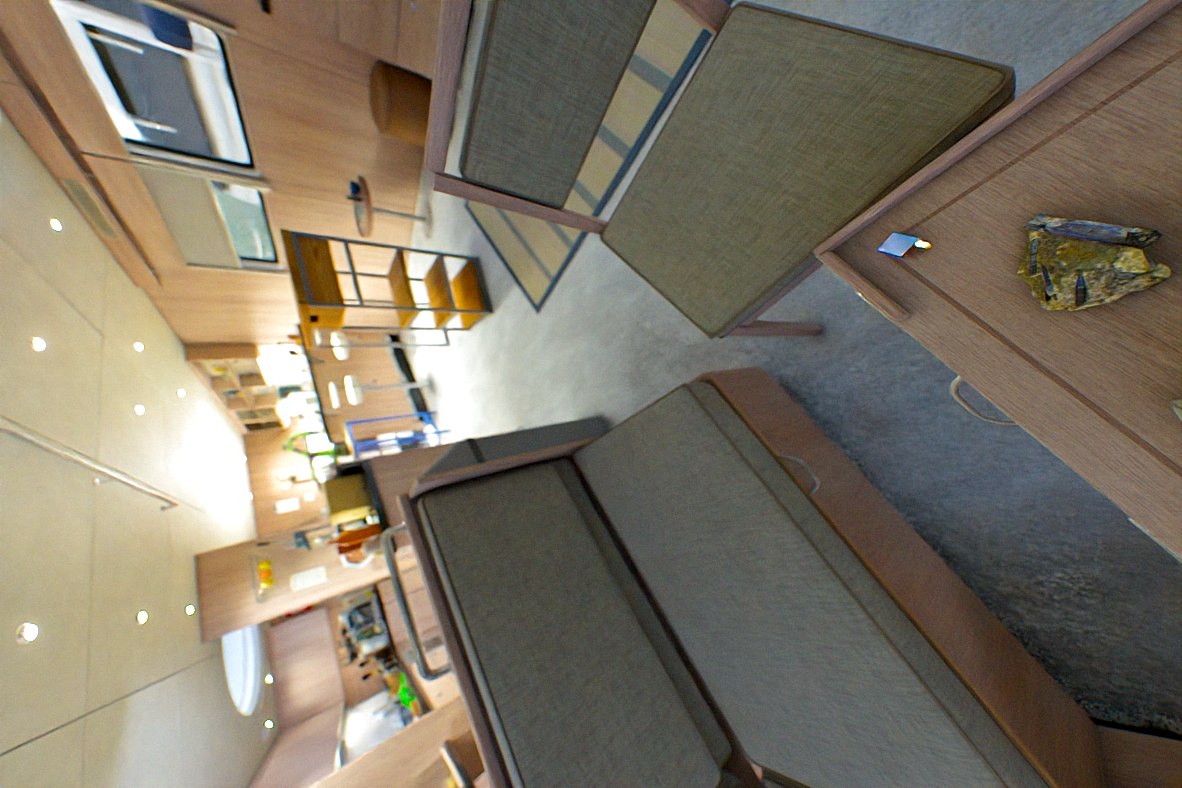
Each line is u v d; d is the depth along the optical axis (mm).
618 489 938
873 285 382
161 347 2983
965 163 322
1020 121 294
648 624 921
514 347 2190
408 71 2020
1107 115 264
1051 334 304
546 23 450
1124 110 259
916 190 349
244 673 3360
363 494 1772
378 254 3371
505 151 567
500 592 791
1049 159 287
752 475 638
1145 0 503
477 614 751
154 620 1917
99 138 1978
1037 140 290
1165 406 270
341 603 4261
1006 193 307
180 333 3431
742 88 493
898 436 816
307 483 5107
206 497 3130
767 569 645
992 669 596
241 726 2653
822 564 573
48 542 1370
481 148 552
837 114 421
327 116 2275
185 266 2799
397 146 2573
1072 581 659
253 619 2539
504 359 2332
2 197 1595
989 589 749
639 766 702
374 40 1739
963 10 626
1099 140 269
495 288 2230
